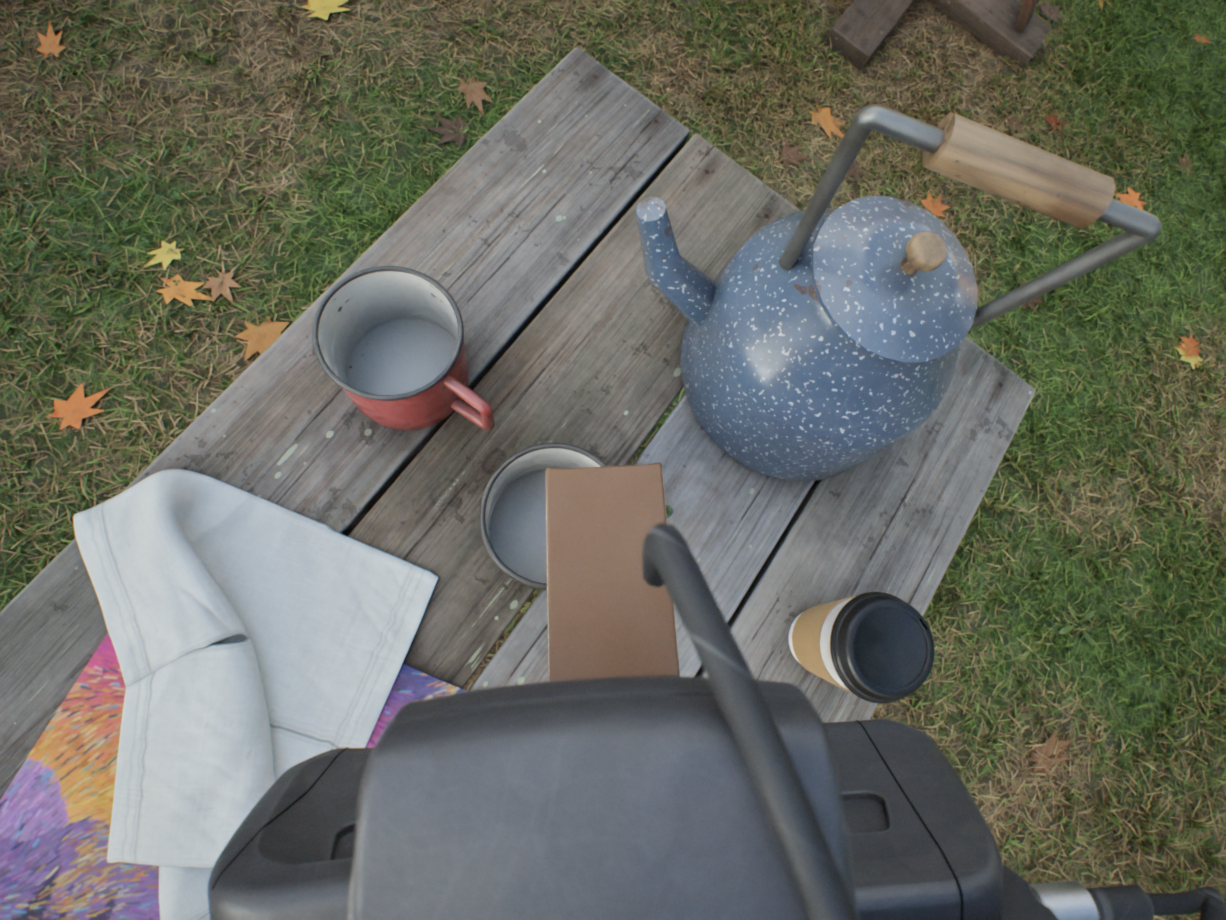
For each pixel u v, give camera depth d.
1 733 0.378
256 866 0.143
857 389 0.393
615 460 0.492
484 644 0.443
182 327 0.980
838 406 0.402
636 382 0.510
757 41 1.335
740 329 0.416
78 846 0.370
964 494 0.544
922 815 0.165
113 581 0.403
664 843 0.080
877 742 0.198
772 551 0.515
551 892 0.078
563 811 0.080
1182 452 1.292
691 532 0.490
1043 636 1.135
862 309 0.364
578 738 0.084
